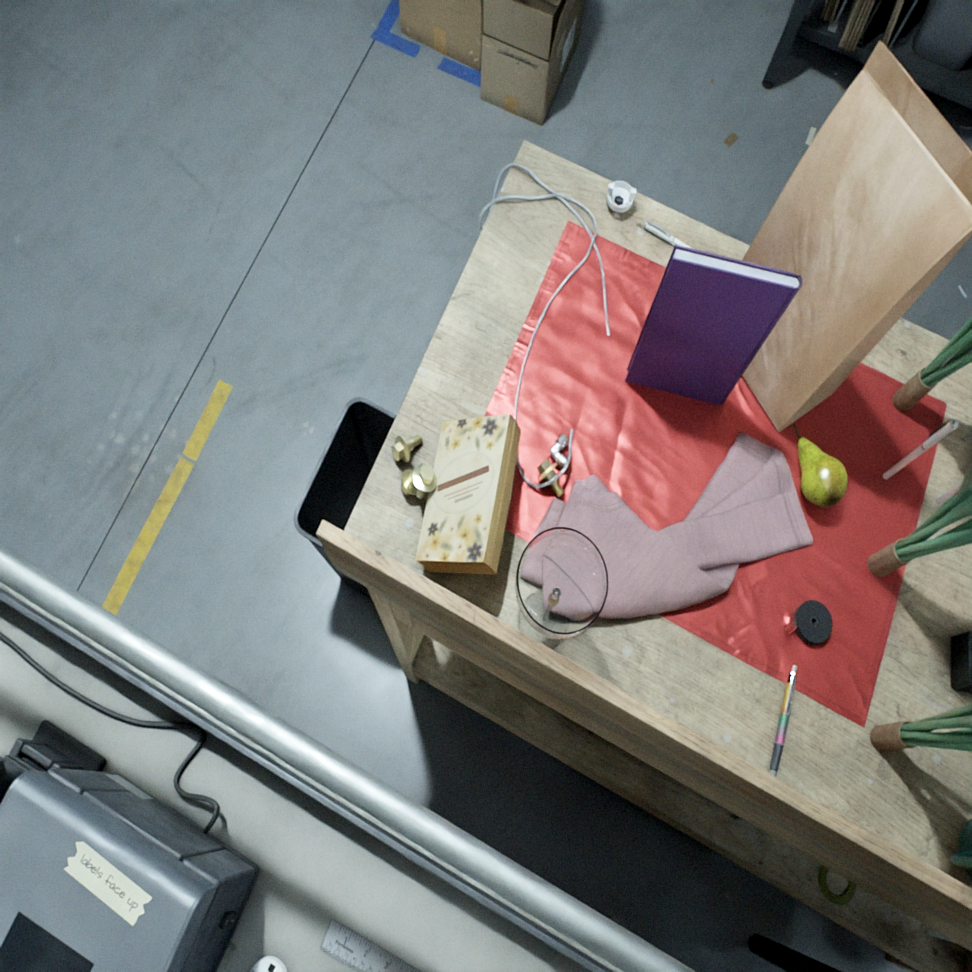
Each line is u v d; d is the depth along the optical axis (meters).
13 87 2.049
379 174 1.967
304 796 0.703
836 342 0.755
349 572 0.863
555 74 1.931
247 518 1.733
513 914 0.639
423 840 0.435
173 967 0.524
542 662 0.743
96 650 0.712
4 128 2.015
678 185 1.951
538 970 0.665
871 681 0.824
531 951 0.669
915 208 0.632
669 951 1.499
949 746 0.694
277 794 0.704
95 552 1.716
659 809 1.335
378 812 0.439
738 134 1.990
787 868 1.308
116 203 1.952
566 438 0.881
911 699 0.820
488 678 1.395
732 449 0.881
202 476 1.760
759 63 2.048
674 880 1.532
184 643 1.662
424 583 0.763
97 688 0.730
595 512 0.870
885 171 0.643
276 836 0.695
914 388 0.865
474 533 0.789
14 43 2.087
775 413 0.886
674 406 0.908
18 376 1.830
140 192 1.960
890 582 0.852
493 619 0.754
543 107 1.944
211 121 2.015
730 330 0.776
